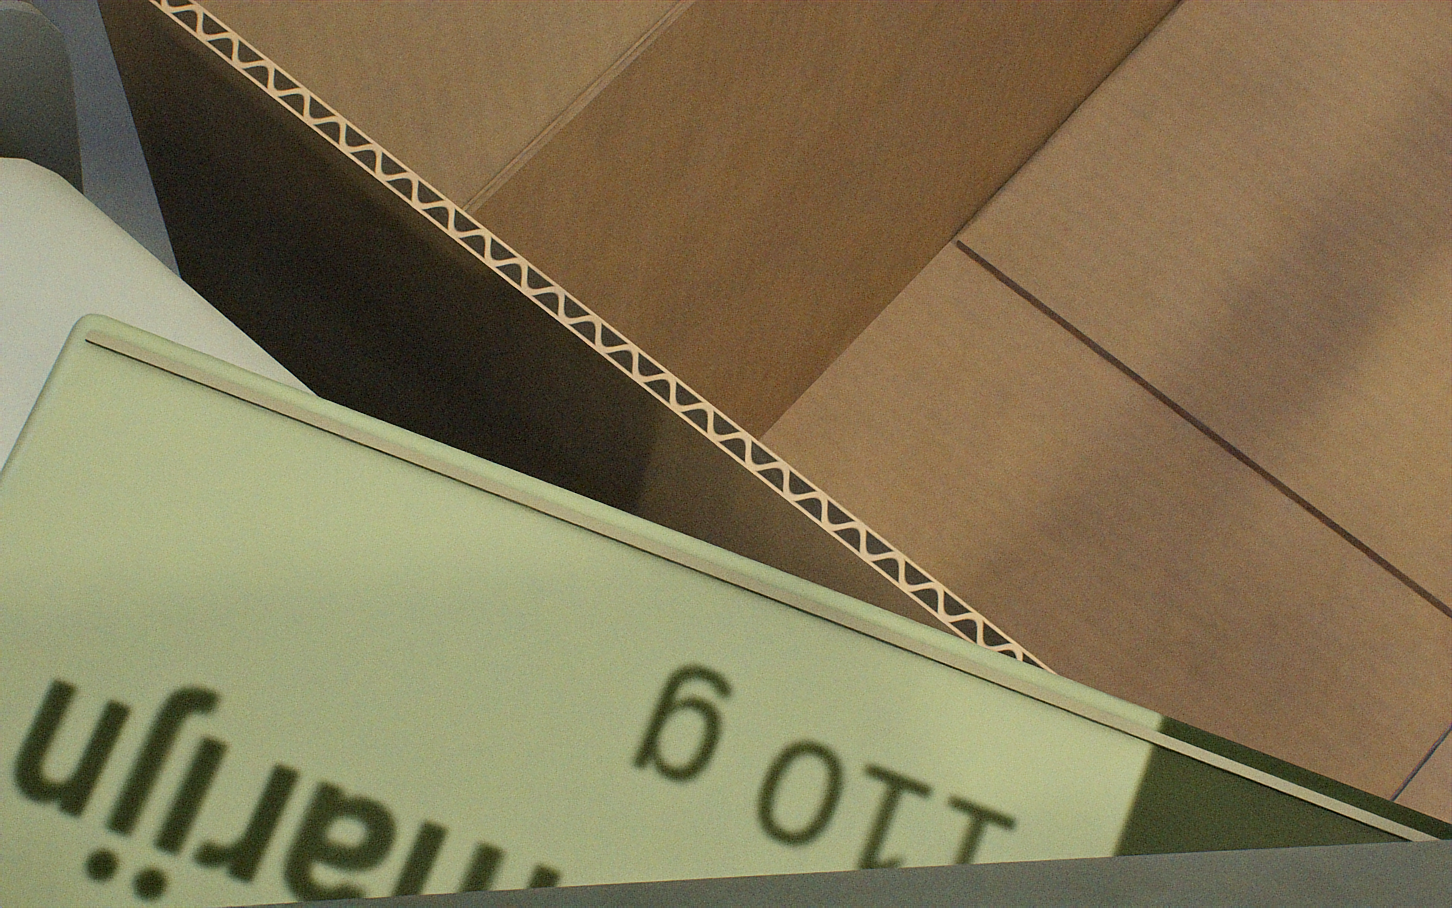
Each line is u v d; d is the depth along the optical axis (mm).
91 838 166
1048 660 1037
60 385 173
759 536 526
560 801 167
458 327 549
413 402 597
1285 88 1128
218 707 168
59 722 168
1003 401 1073
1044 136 1110
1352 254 1103
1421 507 1066
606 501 565
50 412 173
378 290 563
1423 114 1128
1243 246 1100
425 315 556
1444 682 1047
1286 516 1066
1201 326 1086
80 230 453
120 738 168
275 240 581
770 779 168
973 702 169
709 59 805
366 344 590
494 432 578
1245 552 1059
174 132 573
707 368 965
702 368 961
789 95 871
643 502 552
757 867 166
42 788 167
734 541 536
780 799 167
